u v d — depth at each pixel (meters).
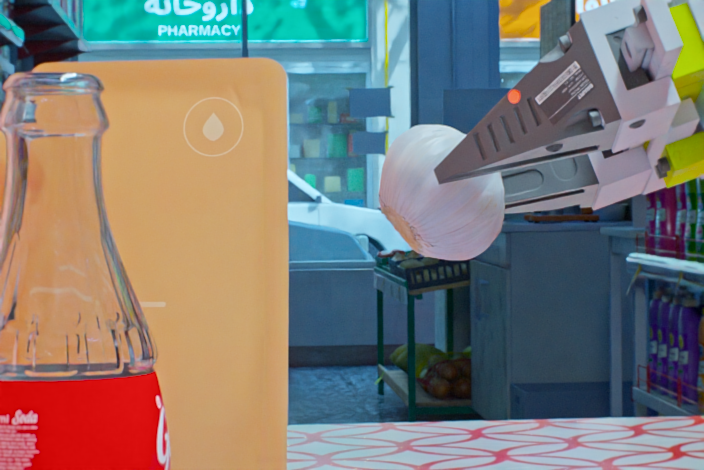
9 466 0.422
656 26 0.625
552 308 7.311
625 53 0.653
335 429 1.219
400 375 9.503
